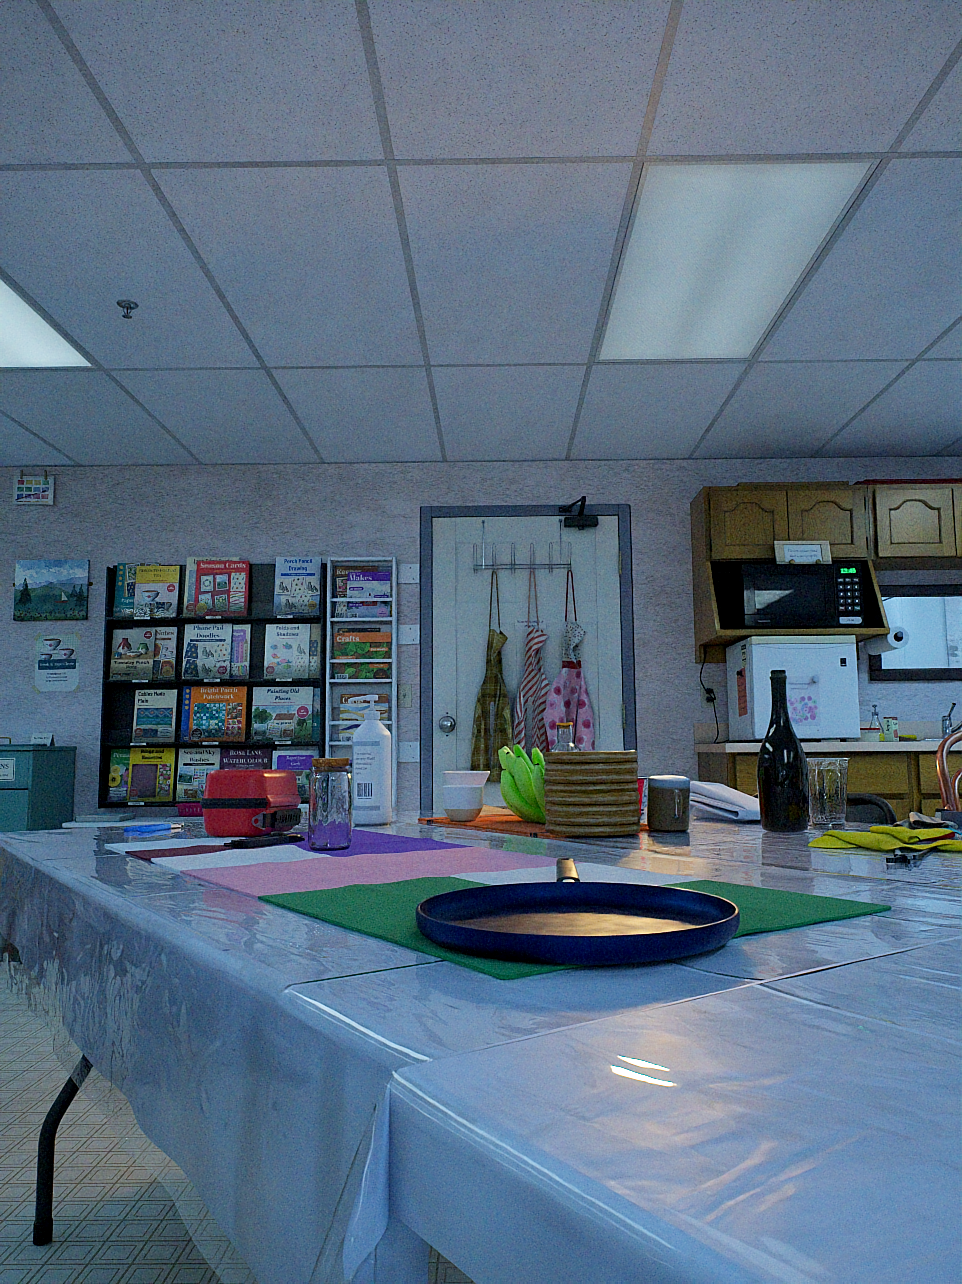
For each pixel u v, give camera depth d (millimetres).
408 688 4532
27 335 3214
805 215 2529
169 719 4477
